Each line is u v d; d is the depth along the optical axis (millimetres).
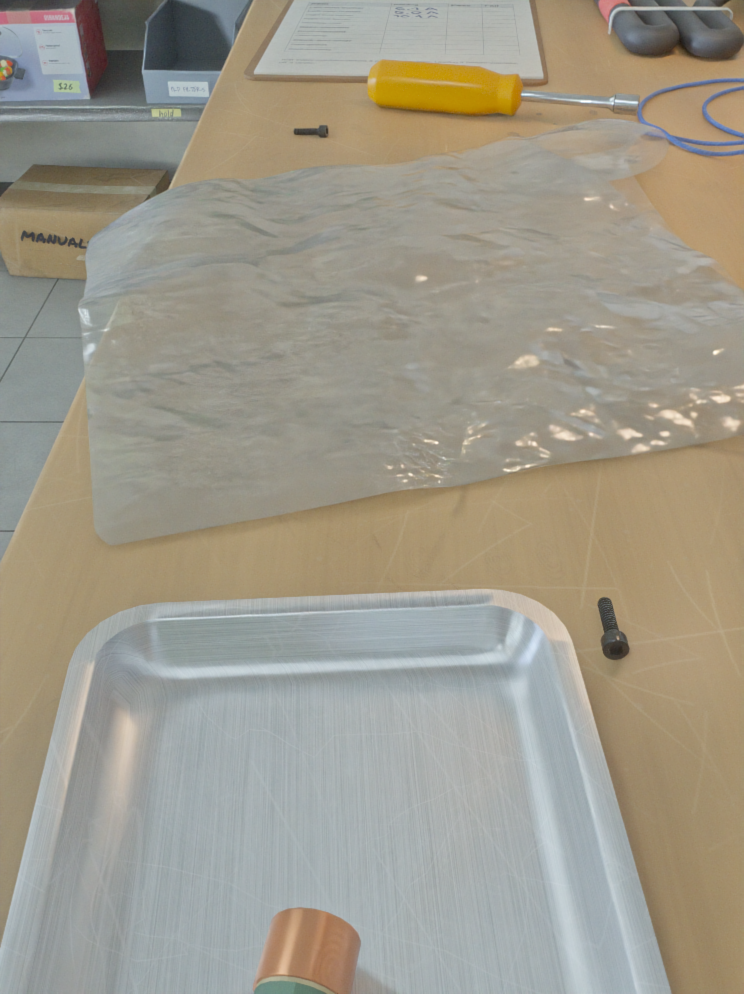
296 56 774
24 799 261
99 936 228
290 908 214
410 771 263
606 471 369
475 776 261
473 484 364
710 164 606
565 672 265
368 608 284
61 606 316
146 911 233
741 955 228
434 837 248
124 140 2606
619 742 274
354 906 234
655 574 326
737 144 615
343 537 341
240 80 743
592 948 221
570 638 275
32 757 272
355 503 356
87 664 269
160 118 2131
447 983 220
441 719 276
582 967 220
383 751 268
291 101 704
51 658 299
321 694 283
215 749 269
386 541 340
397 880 239
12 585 324
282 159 617
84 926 228
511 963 223
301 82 738
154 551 336
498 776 261
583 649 301
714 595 319
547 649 273
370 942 227
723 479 365
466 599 287
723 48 761
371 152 626
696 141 628
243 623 284
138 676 283
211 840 247
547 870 240
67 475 369
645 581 324
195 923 231
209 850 245
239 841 247
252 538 341
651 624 309
